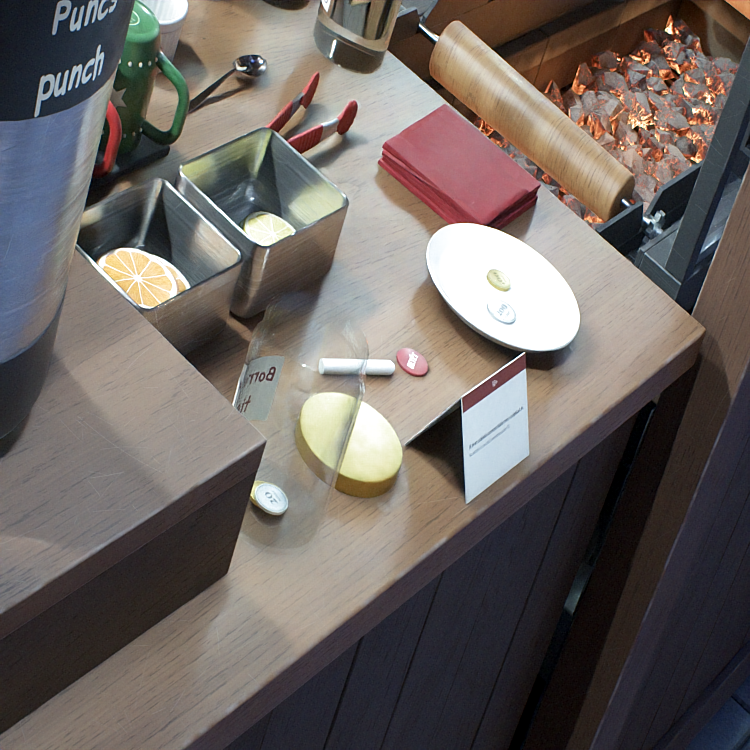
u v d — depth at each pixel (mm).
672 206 2375
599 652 2201
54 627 1340
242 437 1471
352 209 1933
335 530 1612
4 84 1184
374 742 1866
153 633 1463
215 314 1696
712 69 2943
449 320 1867
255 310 1753
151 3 2010
